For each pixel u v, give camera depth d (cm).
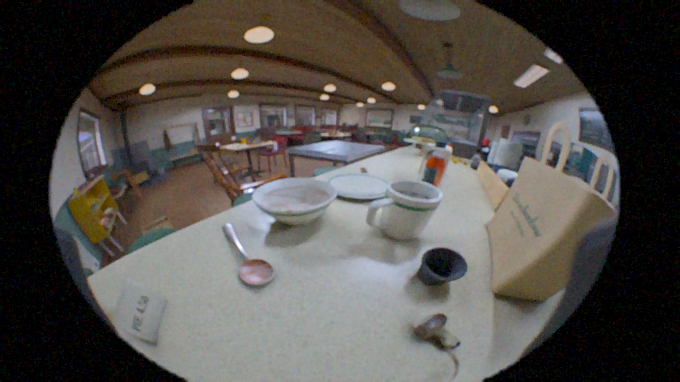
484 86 194.0
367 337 9.5
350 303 13.9
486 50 67.0
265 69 231.0
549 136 9.1
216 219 27.5
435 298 13.3
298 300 14.0
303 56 184.2
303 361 6.5
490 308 9.5
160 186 240.1
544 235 8.2
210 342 6.3
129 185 229.2
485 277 14.5
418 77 231.6
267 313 11.9
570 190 5.7
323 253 21.5
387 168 61.9
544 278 6.5
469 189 44.4
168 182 261.5
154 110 231.6
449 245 21.9
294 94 545.3
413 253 21.0
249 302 12.9
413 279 16.6
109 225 69.3
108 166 128.9
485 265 16.6
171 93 220.9
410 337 8.8
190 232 22.8
